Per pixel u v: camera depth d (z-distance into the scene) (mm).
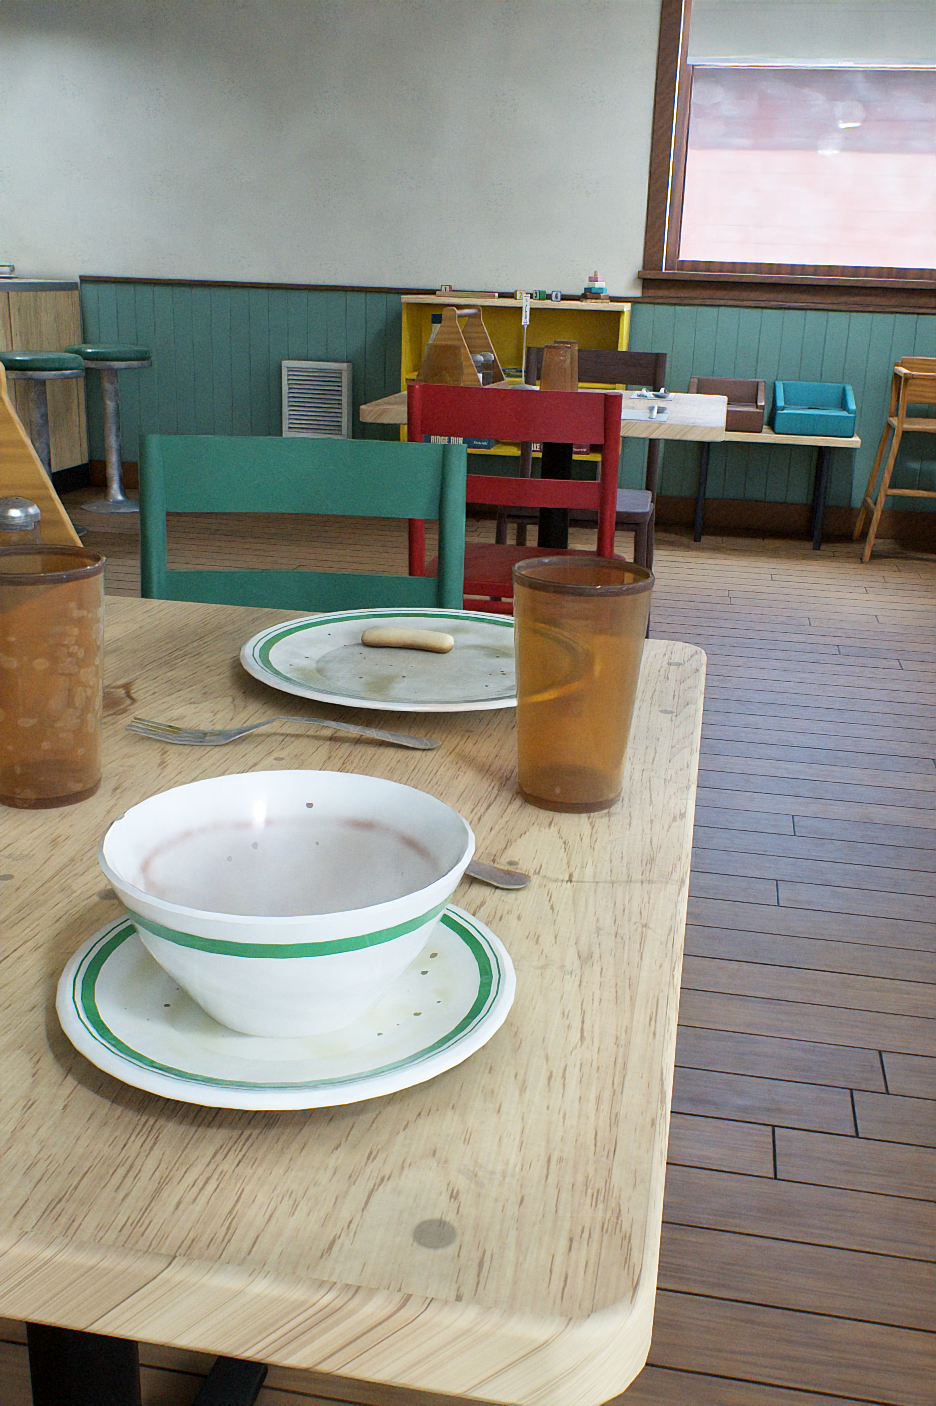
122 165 5808
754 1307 1407
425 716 873
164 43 5622
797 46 5259
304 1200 417
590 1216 415
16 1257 397
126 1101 463
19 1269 399
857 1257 1485
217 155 5723
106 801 718
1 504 1020
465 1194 423
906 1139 1694
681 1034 1910
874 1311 1408
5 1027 505
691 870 2441
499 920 602
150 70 5666
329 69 5535
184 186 5788
